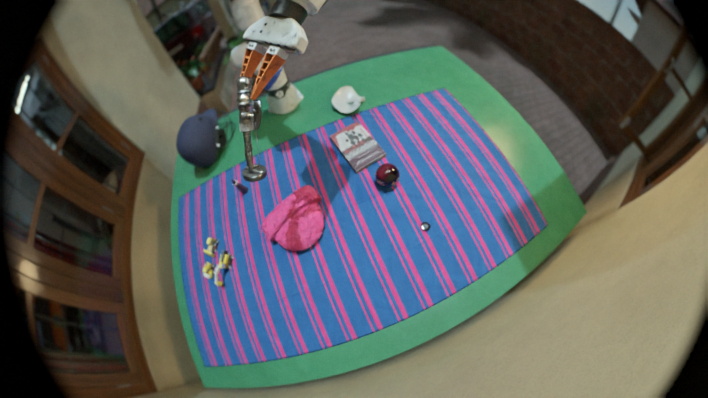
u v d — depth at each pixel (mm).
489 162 719
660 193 171
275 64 267
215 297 575
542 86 2043
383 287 574
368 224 659
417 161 741
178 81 1298
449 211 654
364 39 2594
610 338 100
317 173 751
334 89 949
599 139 1623
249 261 630
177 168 852
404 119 830
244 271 615
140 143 800
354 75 989
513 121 803
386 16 3046
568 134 1671
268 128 877
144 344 397
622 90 951
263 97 988
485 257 579
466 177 700
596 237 436
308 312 554
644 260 133
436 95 886
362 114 857
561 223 585
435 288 559
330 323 538
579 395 67
